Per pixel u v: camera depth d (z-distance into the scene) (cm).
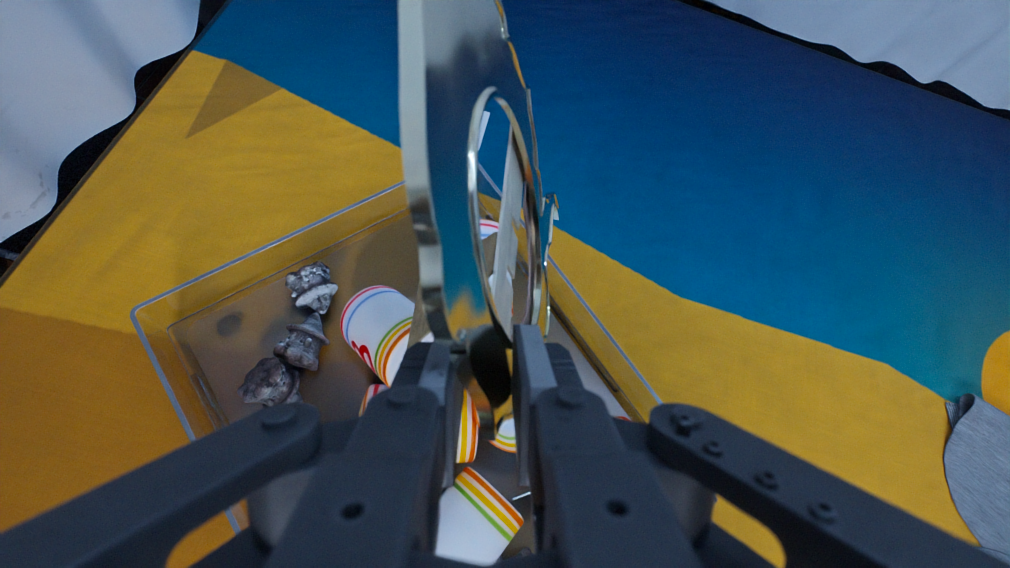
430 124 7.1
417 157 6.7
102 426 29.3
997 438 39.9
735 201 46.7
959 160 56.1
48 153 34.2
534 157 16.8
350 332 29.6
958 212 52.3
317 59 44.0
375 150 41.2
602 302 39.4
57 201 121.9
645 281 41.0
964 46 55.9
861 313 44.1
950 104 60.3
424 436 6.7
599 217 42.8
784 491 5.8
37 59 30.8
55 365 30.1
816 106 55.0
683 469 6.7
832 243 46.9
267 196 37.5
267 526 6.7
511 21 51.0
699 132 49.7
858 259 46.7
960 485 38.6
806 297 43.6
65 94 33.4
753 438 6.9
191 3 42.0
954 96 112.3
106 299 32.3
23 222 32.8
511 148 14.2
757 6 58.1
